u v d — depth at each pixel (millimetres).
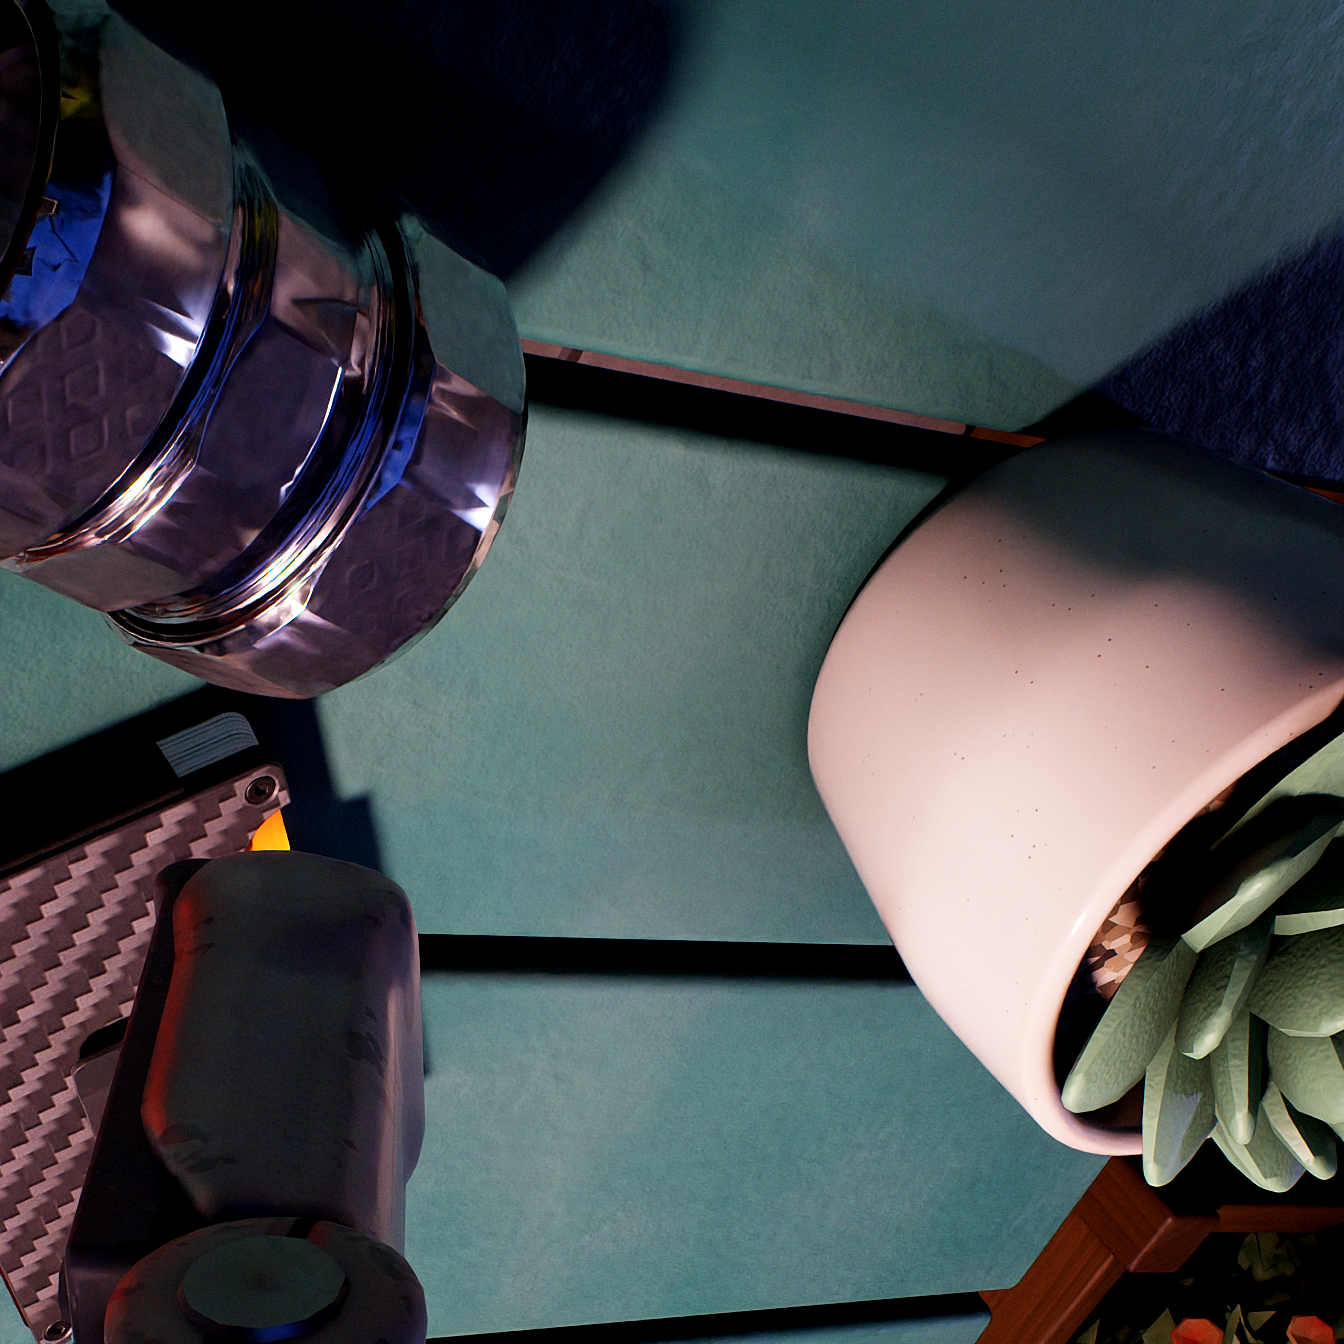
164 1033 111
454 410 231
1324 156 323
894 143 291
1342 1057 296
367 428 229
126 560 227
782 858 372
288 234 219
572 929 362
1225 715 291
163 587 233
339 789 321
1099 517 315
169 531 224
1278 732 289
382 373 229
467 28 256
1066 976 303
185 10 242
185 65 213
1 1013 300
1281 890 292
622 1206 417
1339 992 291
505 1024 370
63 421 209
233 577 234
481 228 273
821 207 292
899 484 329
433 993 358
